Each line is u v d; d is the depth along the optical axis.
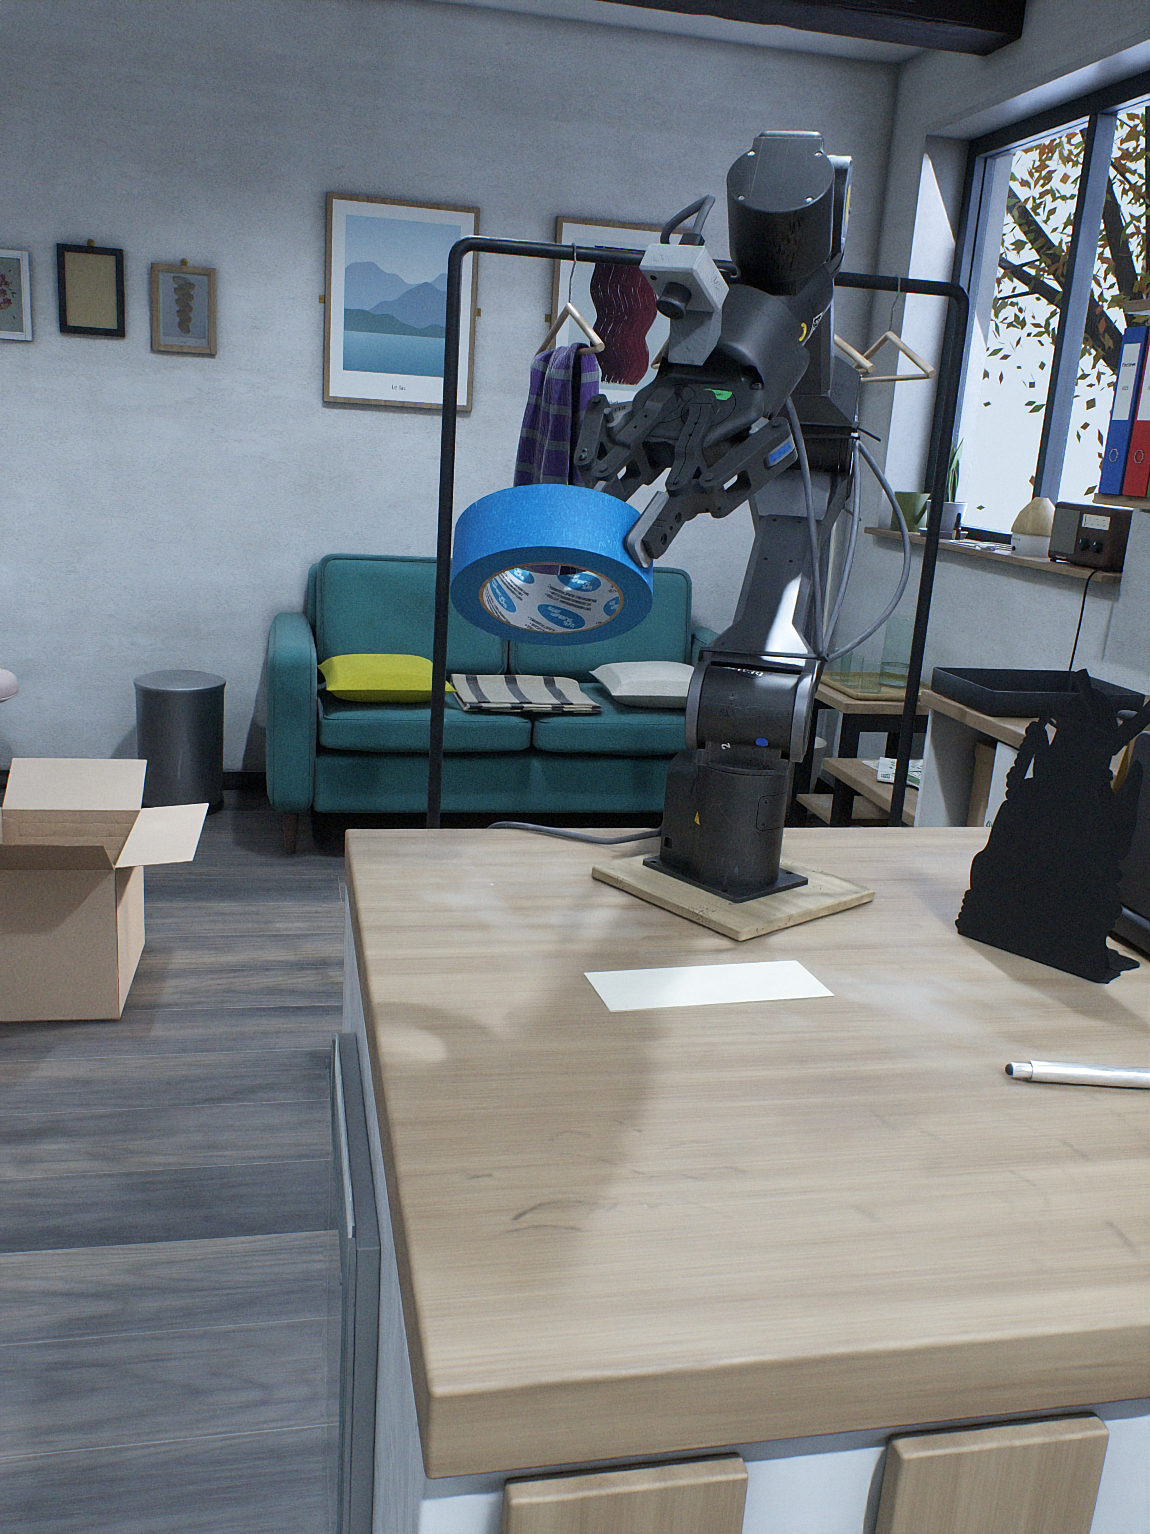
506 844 1.004
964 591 3.680
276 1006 2.720
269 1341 1.741
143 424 3.903
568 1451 0.452
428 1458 0.441
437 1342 0.457
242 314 3.882
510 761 3.677
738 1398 0.462
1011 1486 0.501
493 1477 0.463
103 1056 2.466
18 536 3.910
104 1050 2.488
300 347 3.940
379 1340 0.640
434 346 3.999
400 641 3.935
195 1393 1.641
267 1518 1.463
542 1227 0.526
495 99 3.875
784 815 0.911
